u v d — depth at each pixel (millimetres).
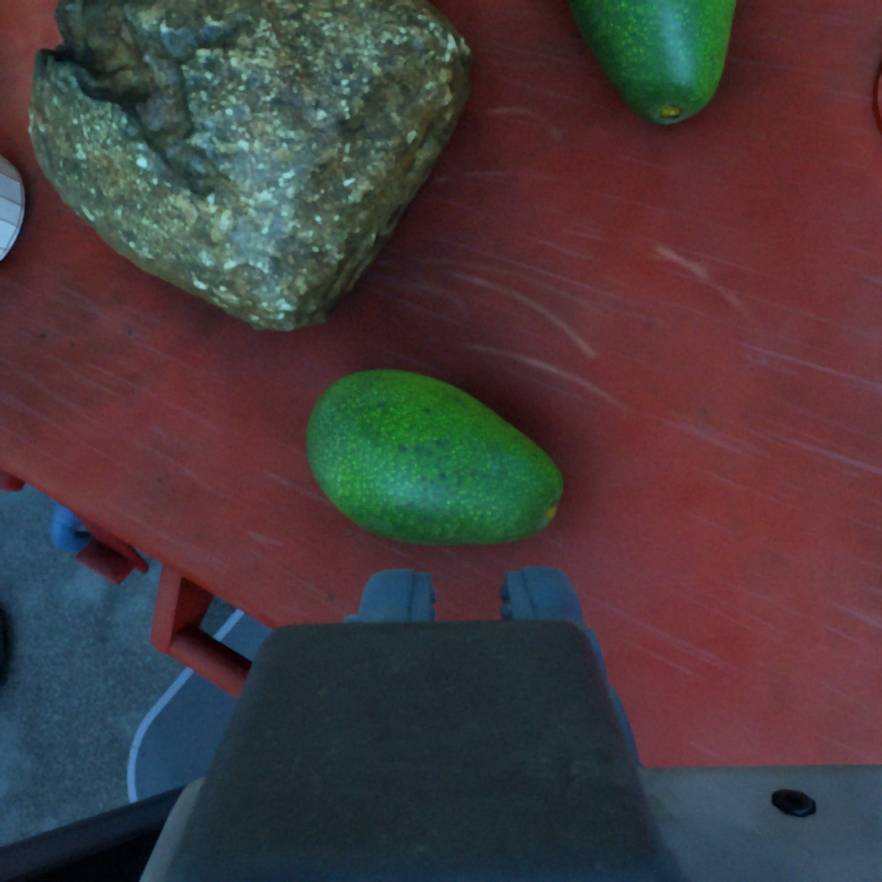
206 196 288
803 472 271
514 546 303
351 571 325
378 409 263
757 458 277
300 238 295
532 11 331
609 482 294
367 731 64
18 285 412
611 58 280
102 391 383
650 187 303
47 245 409
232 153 279
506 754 61
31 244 413
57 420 390
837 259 277
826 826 83
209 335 366
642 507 288
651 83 276
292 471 341
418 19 290
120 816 887
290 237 294
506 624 81
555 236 314
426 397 267
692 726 273
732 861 79
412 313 331
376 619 155
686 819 84
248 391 354
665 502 286
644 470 290
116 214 306
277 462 344
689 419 287
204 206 290
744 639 271
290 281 302
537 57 327
